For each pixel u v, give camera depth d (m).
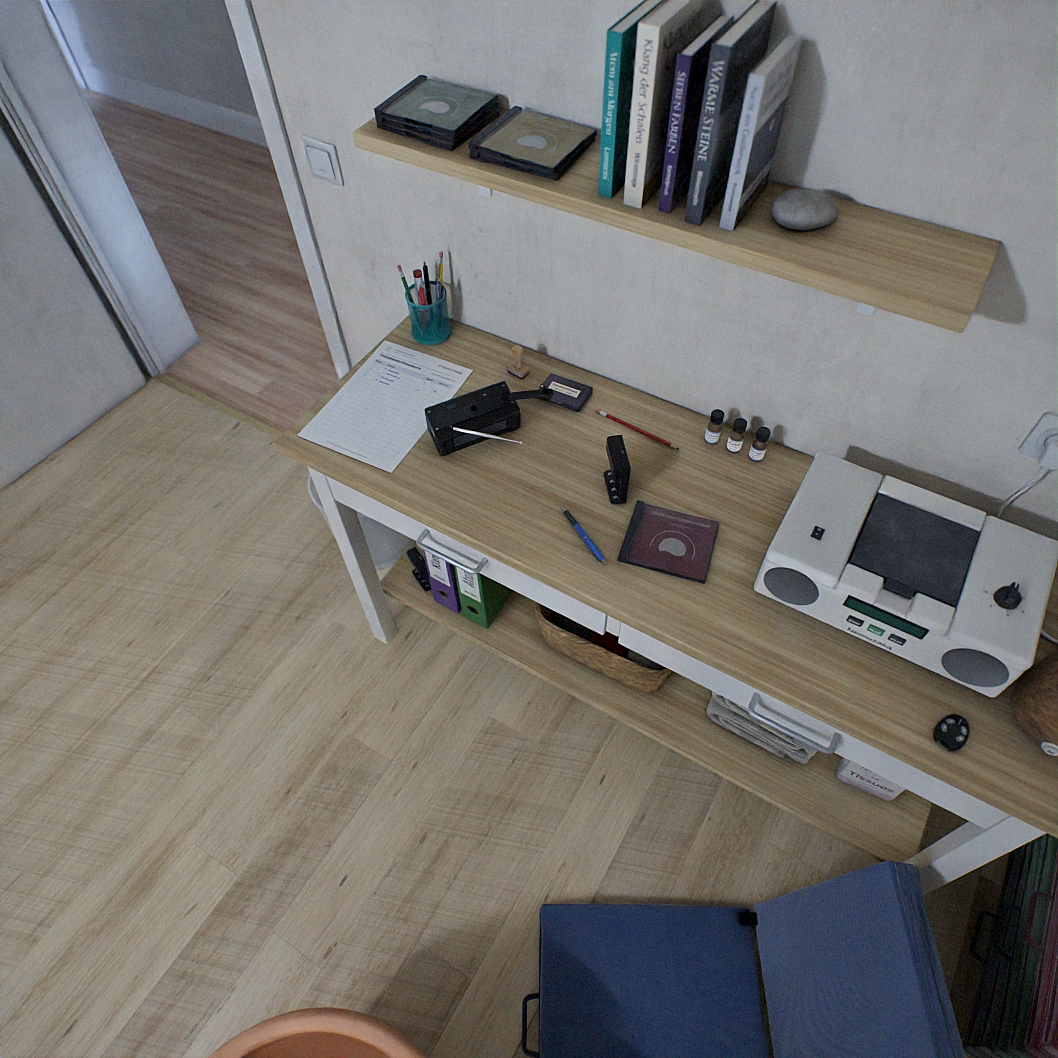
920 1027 1.123
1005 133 0.867
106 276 2.362
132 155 3.600
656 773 1.808
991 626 1.015
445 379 1.494
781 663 1.117
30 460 2.415
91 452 2.475
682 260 1.212
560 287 1.389
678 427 1.402
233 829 1.760
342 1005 1.548
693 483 1.322
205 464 2.430
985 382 1.091
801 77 0.937
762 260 0.947
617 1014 1.479
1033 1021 1.290
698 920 1.571
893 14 0.844
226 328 2.827
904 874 1.233
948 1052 1.092
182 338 2.715
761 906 1.550
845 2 0.859
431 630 2.052
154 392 2.634
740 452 1.361
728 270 1.181
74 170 2.155
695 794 1.776
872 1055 1.201
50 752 1.881
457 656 2.004
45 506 2.347
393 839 1.736
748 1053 1.436
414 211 1.447
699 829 1.742
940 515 1.127
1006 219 0.929
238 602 2.122
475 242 1.421
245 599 2.127
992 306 1.011
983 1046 1.406
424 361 1.525
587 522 1.279
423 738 1.875
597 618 1.292
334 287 1.755
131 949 1.619
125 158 3.586
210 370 2.693
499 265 1.431
